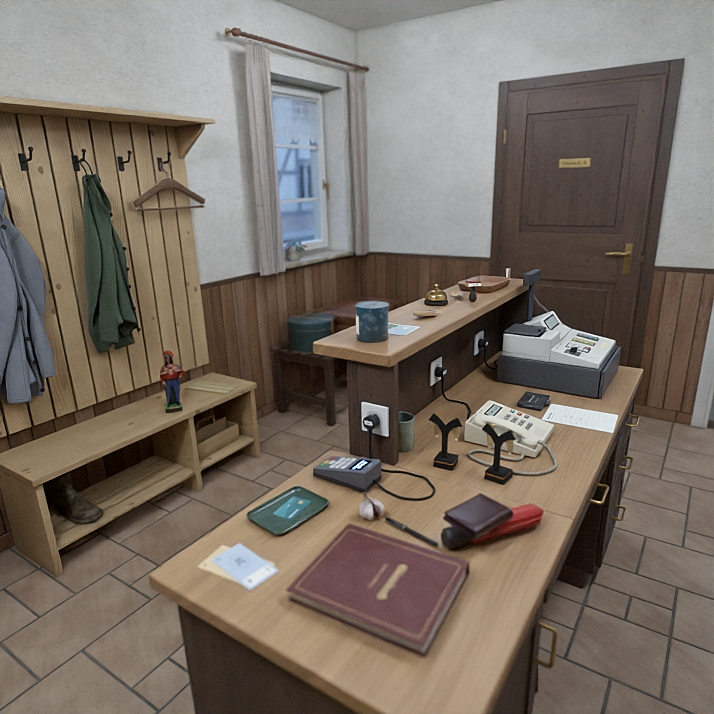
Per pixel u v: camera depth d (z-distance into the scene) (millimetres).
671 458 2988
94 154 2421
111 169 2488
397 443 1464
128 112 2268
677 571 2134
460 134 3678
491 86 3483
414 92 3775
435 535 1177
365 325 1449
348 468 1368
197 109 2868
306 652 891
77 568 2247
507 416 1635
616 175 3209
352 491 1355
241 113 3122
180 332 2956
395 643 900
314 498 1320
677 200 3096
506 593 1006
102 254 2360
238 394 2889
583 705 1603
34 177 2219
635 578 2103
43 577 2200
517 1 3267
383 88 3893
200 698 1136
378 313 1437
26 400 2148
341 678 842
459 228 3867
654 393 3444
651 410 3481
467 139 3661
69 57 2293
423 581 999
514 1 3275
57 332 2395
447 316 1724
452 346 1975
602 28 3067
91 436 2393
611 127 3155
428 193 3924
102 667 1779
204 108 2904
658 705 1596
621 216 3259
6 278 2013
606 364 1910
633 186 3171
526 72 3347
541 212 3503
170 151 2732
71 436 2399
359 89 3859
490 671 847
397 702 801
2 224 1985
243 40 3053
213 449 2911
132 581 2163
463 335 2048
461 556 1109
